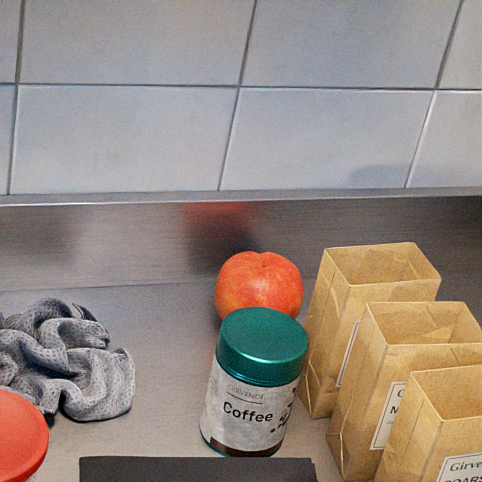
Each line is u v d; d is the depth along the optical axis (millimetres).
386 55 1097
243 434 953
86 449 952
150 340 1081
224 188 1133
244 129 1099
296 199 1142
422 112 1150
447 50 1118
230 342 922
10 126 1024
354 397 949
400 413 882
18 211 1055
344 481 972
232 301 1073
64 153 1057
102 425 978
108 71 1021
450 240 1236
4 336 994
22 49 985
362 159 1163
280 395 936
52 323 1014
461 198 1205
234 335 932
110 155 1072
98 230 1093
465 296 1229
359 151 1156
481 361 923
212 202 1113
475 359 920
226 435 959
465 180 1220
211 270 1163
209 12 1016
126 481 923
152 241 1120
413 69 1116
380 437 948
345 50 1080
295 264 1192
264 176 1139
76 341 1037
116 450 957
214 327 1113
